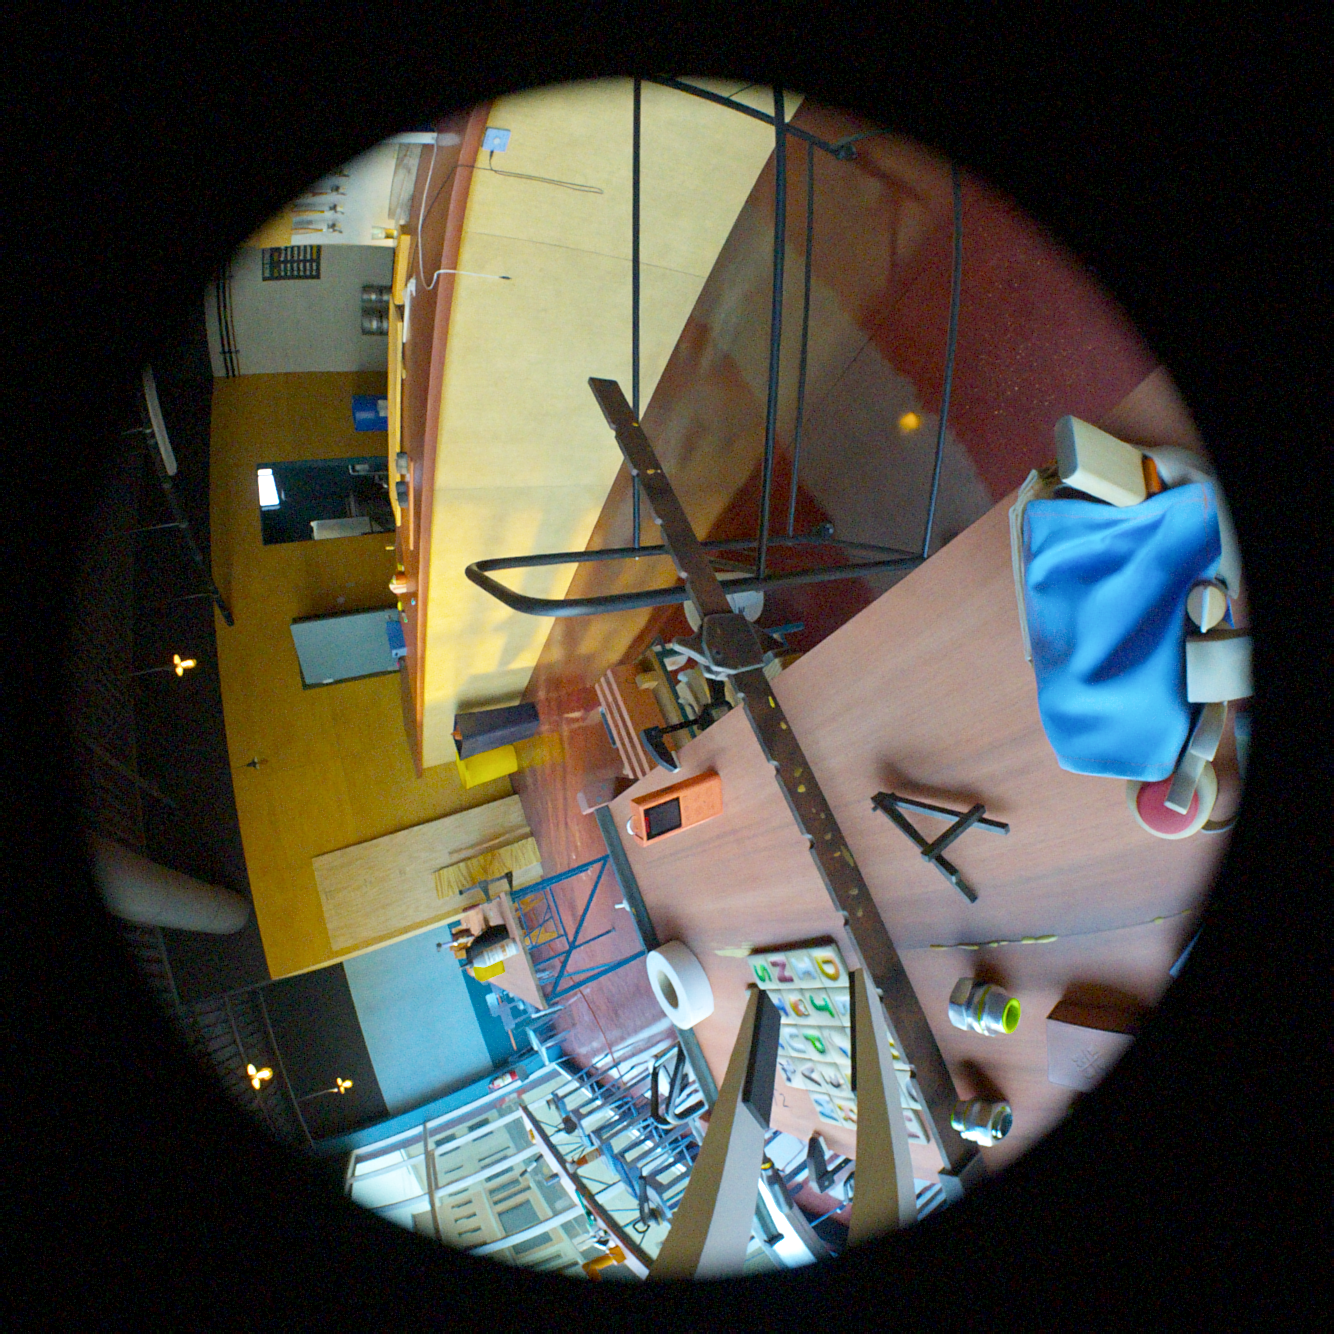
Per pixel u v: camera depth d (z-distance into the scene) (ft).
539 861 20.252
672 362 7.615
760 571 3.294
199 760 17.645
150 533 20.073
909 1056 1.648
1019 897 1.392
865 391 5.105
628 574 10.012
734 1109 0.341
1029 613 1.009
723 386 6.825
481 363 6.525
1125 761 0.828
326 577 22.711
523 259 5.490
